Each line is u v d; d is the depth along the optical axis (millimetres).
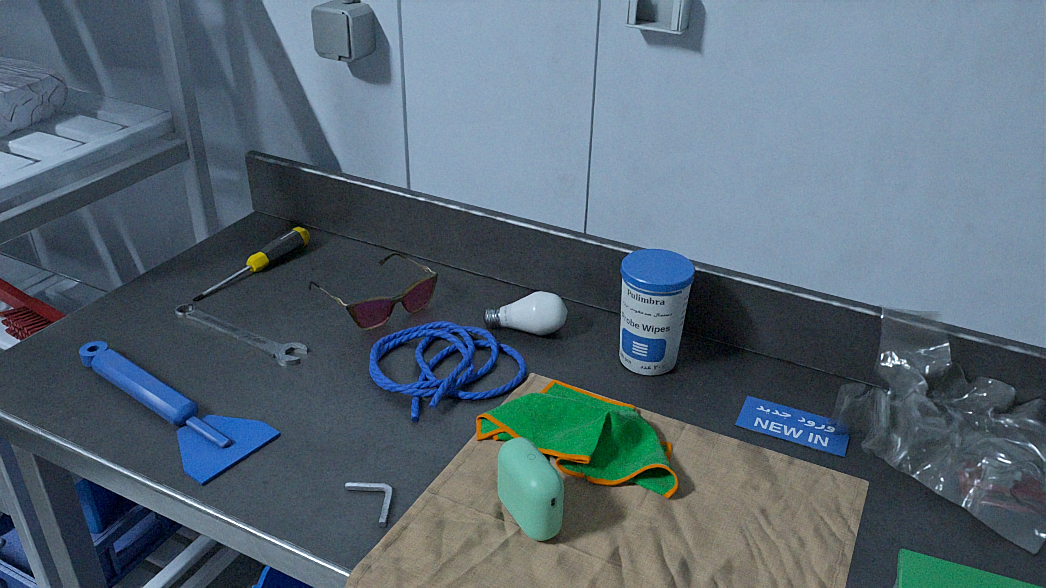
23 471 1121
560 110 1186
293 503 881
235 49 1404
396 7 1230
